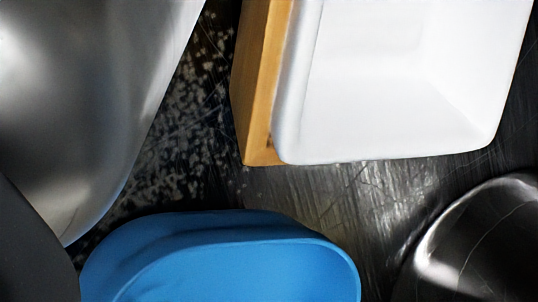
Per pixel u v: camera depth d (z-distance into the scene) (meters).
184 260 0.438
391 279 0.503
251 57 0.388
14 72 0.180
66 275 0.168
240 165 0.440
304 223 0.467
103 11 0.191
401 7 0.413
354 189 0.472
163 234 0.394
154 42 0.206
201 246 0.386
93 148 0.191
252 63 0.386
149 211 0.430
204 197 0.439
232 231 0.400
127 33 0.196
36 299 0.158
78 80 0.185
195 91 0.417
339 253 0.416
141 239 0.394
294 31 0.369
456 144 0.416
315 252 0.442
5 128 0.181
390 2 0.410
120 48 0.193
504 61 0.410
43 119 0.184
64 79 0.184
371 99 0.412
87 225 0.205
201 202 0.439
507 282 0.458
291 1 0.372
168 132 0.419
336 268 0.434
